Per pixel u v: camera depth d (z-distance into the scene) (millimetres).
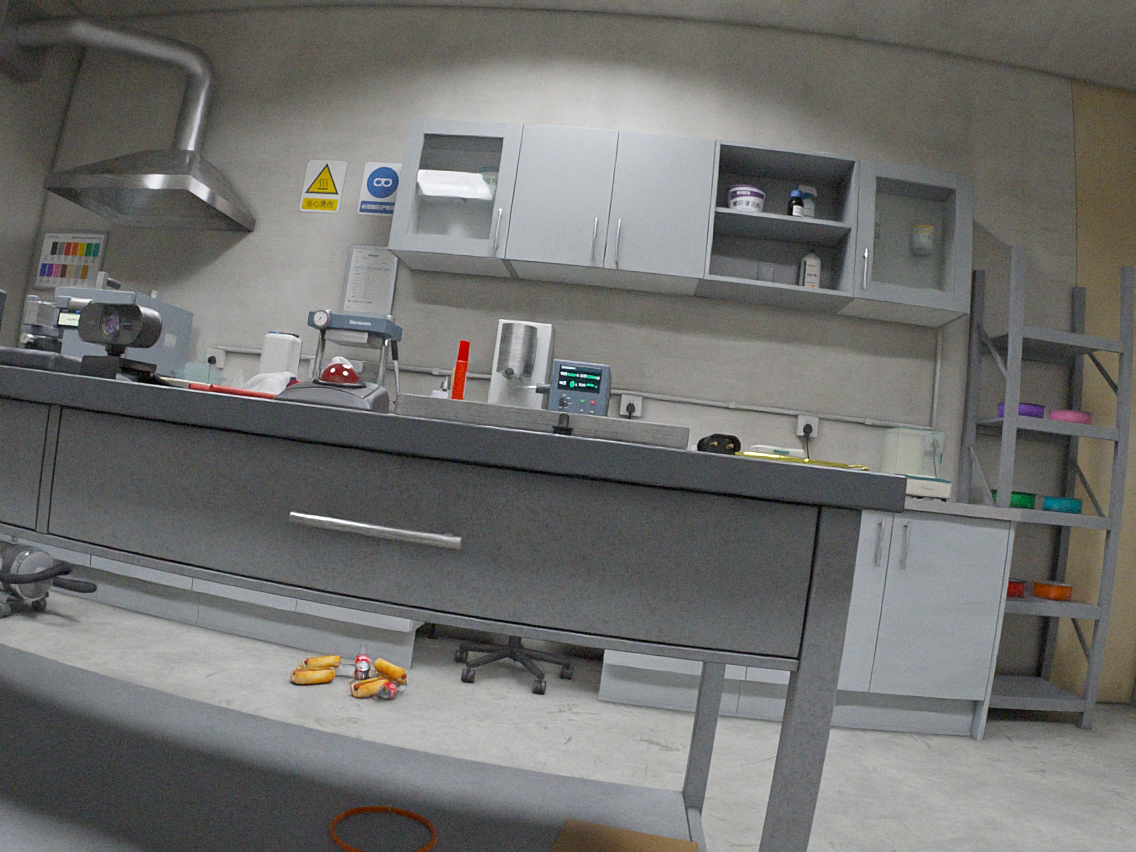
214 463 769
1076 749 2358
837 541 696
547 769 1967
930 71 3290
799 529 705
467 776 1358
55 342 940
